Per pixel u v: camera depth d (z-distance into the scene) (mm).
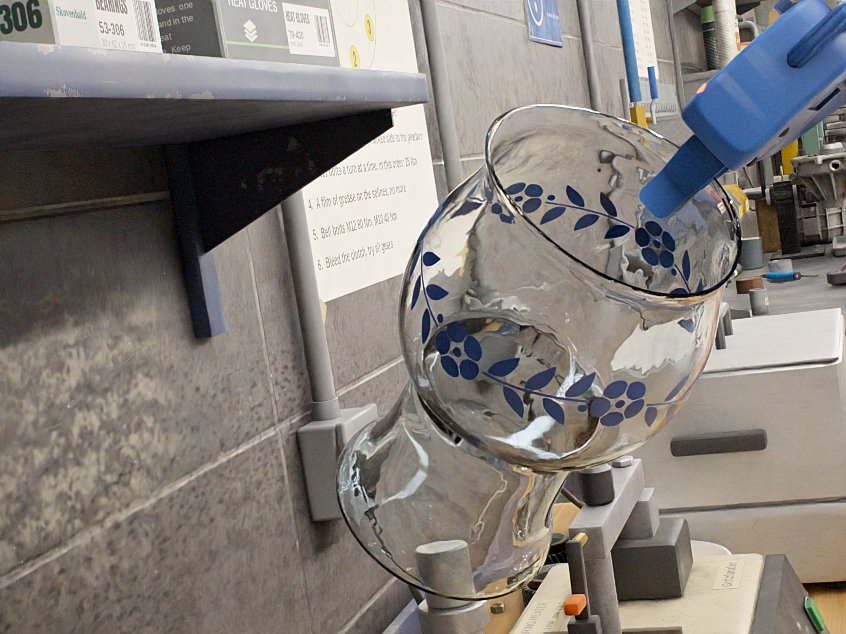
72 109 549
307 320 1152
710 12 4243
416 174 1528
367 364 1317
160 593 902
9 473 763
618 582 1067
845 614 1245
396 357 1399
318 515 1141
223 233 982
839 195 4156
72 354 836
